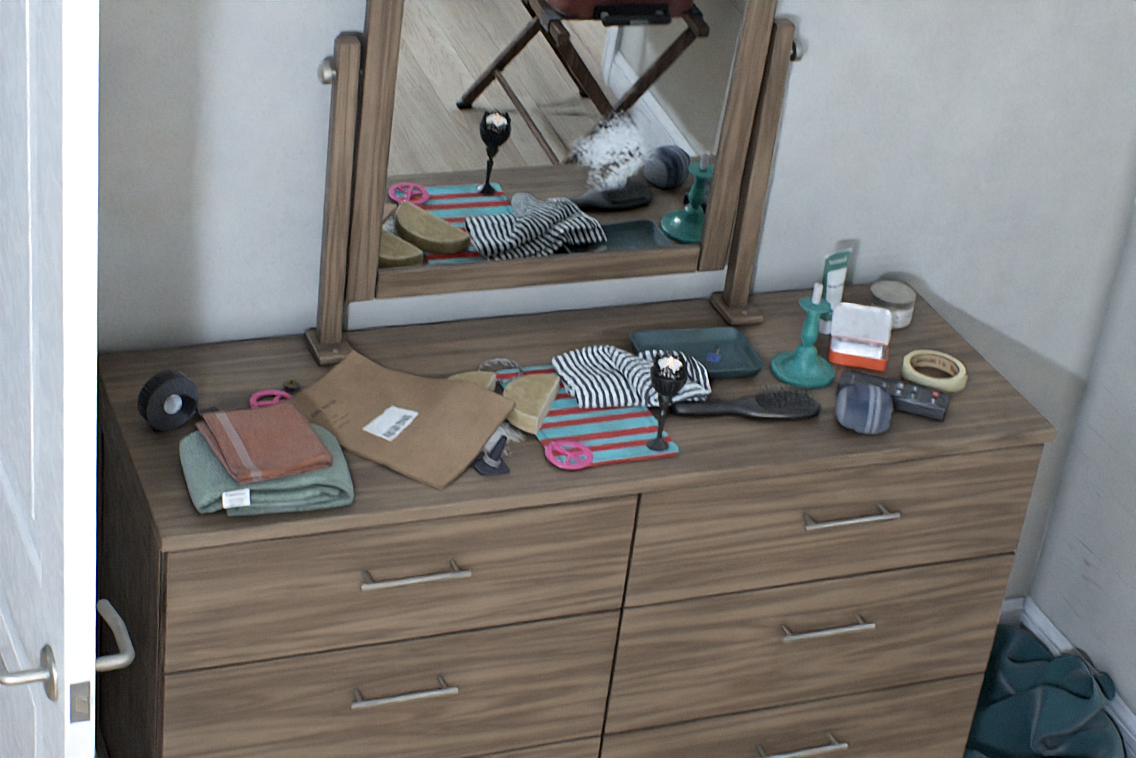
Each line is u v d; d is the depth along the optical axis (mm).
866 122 3565
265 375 3247
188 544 2886
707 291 3626
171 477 2991
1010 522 3439
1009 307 3885
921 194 3682
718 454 3191
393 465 3064
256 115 3168
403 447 3102
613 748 3381
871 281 3741
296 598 3009
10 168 2367
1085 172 3787
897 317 3566
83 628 2396
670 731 3407
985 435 3318
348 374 3261
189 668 3005
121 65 3055
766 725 3478
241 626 3000
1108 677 4051
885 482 3297
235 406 3164
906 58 3528
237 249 3270
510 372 3323
